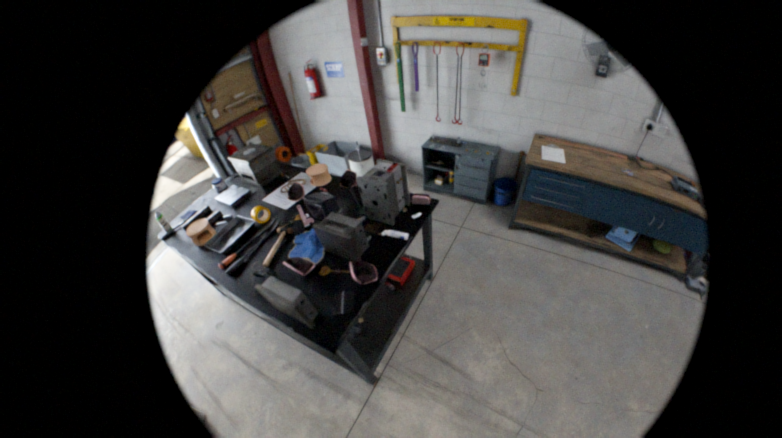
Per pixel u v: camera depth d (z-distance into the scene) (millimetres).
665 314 1977
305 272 1288
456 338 1948
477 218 2883
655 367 1683
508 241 2626
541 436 1472
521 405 1609
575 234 2478
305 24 2468
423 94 2671
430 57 2343
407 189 1539
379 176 1376
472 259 2476
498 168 2964
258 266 1327
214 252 1412
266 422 1544
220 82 2631
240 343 1934
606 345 1845
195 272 2459
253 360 1841
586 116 2147
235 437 1448
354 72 2775
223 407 1583
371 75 2660
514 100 2336
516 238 2653
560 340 1900
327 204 1466
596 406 1559
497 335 1953
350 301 1162
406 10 2062
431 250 2022
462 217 2902
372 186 1334
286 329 1793
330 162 3451
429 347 1907
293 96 3301
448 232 2742
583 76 1915
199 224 1447
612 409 1531
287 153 3929
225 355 1859
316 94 3063
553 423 1517
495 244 2603
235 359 1841
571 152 2188
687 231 1825
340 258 1349
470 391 1688
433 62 2370
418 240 2673
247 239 1476
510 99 2345
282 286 998
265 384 1721
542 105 2257
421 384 1729
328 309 1143
